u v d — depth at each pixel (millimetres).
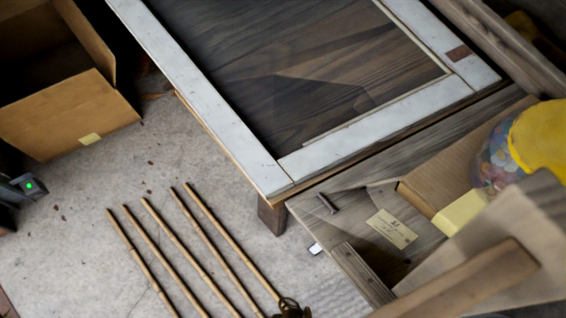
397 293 854
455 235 415
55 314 1681
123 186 1804
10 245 1762
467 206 915
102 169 1828
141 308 1671
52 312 1683
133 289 1691
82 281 1709
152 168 1818
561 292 321
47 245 1754
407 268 962
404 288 769
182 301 1670
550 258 302
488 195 882
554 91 968
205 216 1753
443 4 1082
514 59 1005
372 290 891
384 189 1011
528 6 1103
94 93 1619
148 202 1780
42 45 1940
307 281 1666
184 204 1771
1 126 1559
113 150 1849
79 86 1557
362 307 1631
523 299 384
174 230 1744
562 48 1067
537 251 310
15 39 1858
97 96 1640
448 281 317
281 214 1559
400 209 997
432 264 537
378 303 885
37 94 1504
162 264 1711
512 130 772
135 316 1664
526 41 966
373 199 1006
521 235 314
